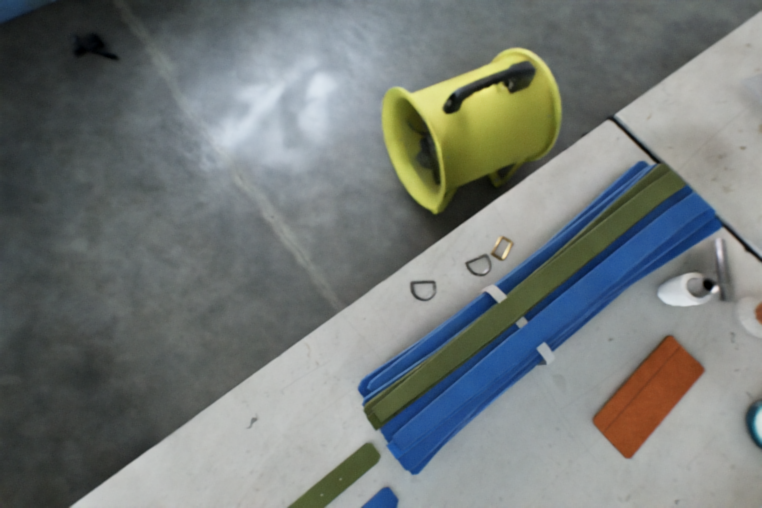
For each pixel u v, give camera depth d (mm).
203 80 1409
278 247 1256
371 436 421
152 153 1318
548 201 513
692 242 460
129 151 1314
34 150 1293
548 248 452
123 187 1278
